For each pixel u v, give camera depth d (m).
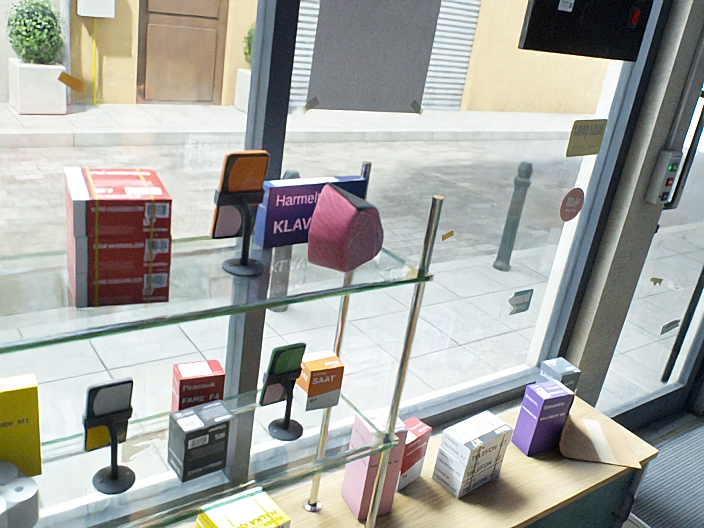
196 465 1.110
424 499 1.668
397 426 1.524
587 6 1.595
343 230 1.067
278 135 1.285
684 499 2.553
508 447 1.914
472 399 2.060
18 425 1.018
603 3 1.624
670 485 2.620
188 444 1.081
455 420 2.033
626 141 1.970
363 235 1.111
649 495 2.546
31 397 1.011
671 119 1.962
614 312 2.227
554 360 1.983
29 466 1.056
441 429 1.981
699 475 2.706
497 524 1.624
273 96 1.246
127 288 0.895
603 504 2.011
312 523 1.541
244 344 1.442
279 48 1.214
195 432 1.080
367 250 1.144
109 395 1.043
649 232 2.151
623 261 2.127
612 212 2.064
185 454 1.085
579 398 2.214
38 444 1.049
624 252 2.108
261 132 1.269
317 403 1.343
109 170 0.938
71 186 0.857
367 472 1.516
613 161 1.986
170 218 0.879
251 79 1.276
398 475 1.568
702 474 2.716
